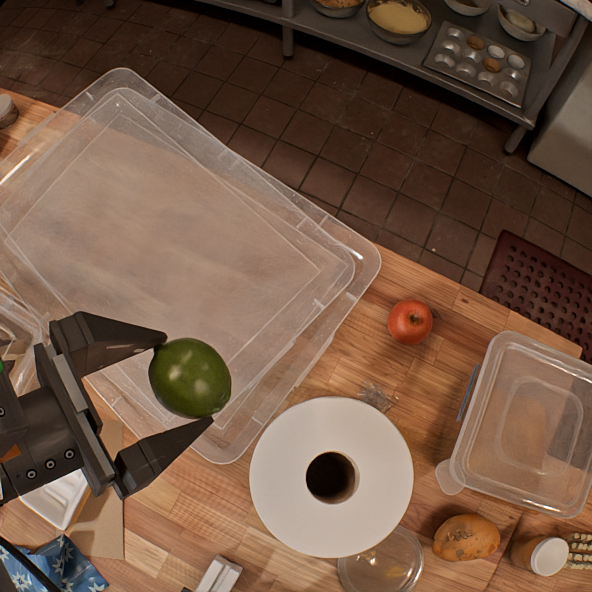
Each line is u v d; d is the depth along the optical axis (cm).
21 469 29.5
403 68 174.3
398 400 74.3
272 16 178.2
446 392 74.6
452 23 175.6
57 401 32.0
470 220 182.8
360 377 75.1
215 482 70.7
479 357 76.1
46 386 33.3
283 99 196.0
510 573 68.6
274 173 186.5
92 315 35.7
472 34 174.3
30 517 68.0
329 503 51.9
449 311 78.1
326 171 187.1
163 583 66.2
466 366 75.7
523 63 171.2
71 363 32.8
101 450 31.7
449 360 76.0
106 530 67.9
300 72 200.1
